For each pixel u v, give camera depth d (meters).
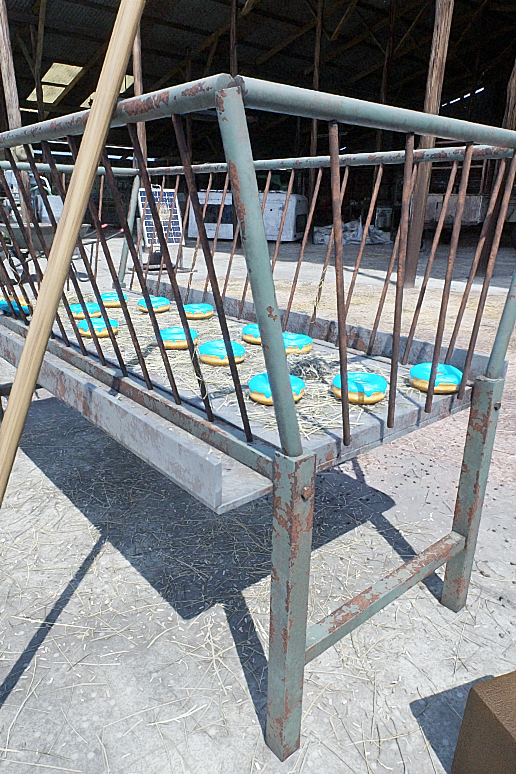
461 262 8.166
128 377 1.029
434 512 1.516
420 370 0.976
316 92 0.551
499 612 1.147
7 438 0.635
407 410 0.887
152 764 0.826
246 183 0.520
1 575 1.231
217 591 1.195
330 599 1.173
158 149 20.344
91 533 1.390
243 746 0.856
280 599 0.746
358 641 1.065
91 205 0.807
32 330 0.627
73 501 1.535
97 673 0.983
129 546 1.345
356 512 1.508
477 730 0.745
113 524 1.435
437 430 2.062
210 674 0.983
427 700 0.941
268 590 1.201
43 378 1.055
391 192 21.878
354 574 1.254
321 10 9.909
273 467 0.707
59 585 1.201
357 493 1.609
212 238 12.100
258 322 0.596
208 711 0.914
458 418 2.184
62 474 1.691
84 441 1.924
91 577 1.228
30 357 0.628
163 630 1.084
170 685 0.957
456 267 7.498
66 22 11.315
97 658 1.015
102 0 10.751
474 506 1.057
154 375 1.043
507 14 13.756
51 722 0.890
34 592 1.183
